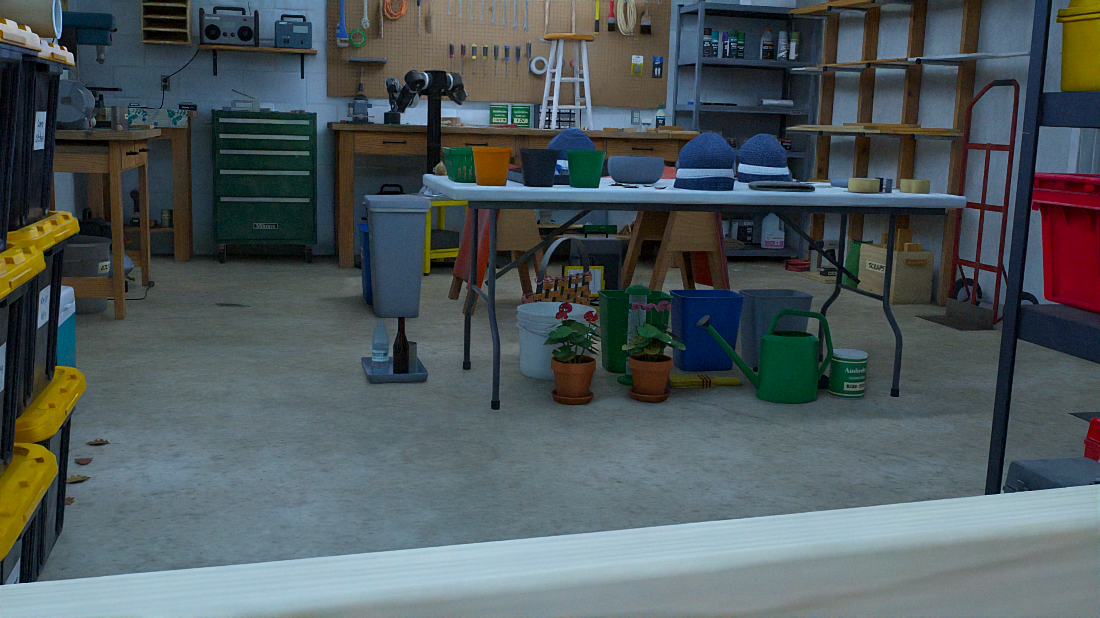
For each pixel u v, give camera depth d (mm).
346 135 6722
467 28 7433
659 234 6113
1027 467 2135
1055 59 5286
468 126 7469
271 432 3288
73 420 3341
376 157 7461
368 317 5217
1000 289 5719
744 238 7951
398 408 3608
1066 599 273
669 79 7849
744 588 242
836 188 4068
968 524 264
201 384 3836
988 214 5810
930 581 258
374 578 222
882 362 4575
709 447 3282
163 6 6755
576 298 5165
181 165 6838
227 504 2672
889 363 4559
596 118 7773
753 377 3863
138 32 6972
